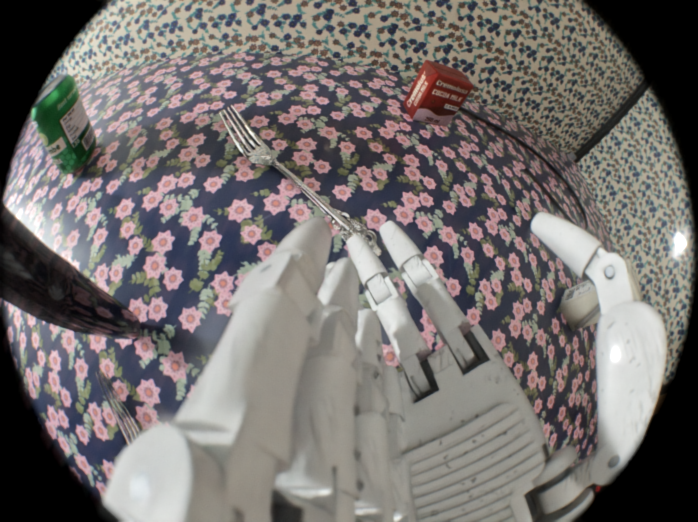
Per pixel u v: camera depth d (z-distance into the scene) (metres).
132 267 0.163
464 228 0.263
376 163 0.267
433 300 0.107
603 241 0.399
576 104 0.362
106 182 0.180
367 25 0.293
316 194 0.223
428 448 0.062
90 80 0.228
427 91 0.275
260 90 0.278
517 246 0.279
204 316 0.168
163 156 0.208
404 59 0.353
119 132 0.205
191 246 0.184
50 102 0.077
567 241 0.059
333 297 0.072
